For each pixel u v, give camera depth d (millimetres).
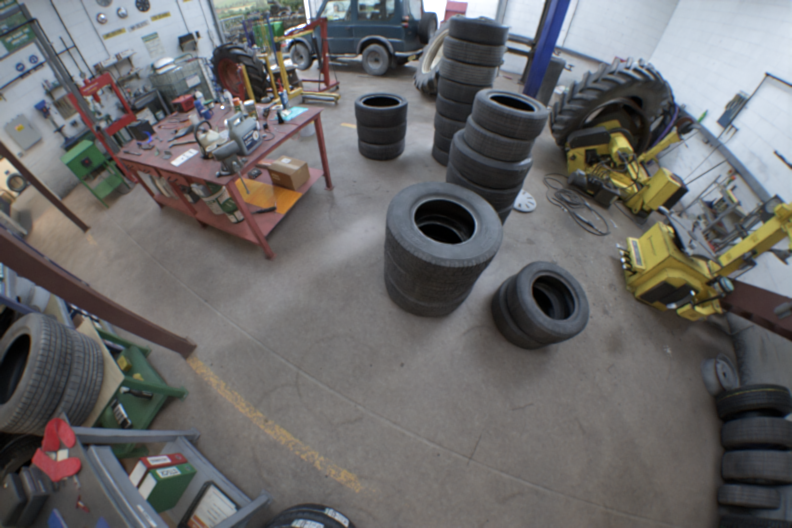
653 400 1213
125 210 2676
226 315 1784
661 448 1012
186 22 3739
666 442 1024
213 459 1215
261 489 1136
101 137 2384
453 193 1447
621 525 813
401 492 1133
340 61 6282
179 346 1505
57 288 700
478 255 1171
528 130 1238
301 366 1568
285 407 1418
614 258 1967
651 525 747
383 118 2377
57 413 647
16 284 951
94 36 2405
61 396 681
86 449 548
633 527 781
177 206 2285
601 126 2169
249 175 2434
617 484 967
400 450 1267
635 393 1271
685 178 2353
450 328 1683
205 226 2345
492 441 1253
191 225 2381
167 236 2313
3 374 611
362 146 2786
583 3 3462
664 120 2657
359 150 2916
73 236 2490
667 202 1886
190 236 2288
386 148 2695
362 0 5927
